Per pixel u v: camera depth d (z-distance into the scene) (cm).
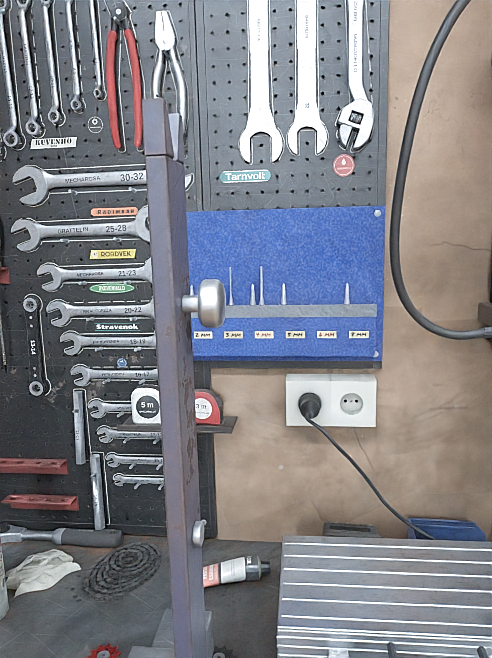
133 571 88.3
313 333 87.5
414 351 90.0
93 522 101.3
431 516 95.0
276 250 87.5
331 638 60.3
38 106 88.1
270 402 94.6
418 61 81.8
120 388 95.6
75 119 87.7
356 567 71.2
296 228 86.5
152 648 57.0
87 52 85.6
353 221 85.2
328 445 94.8
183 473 29.8
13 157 90.1
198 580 33.5
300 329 87.6
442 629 59.7
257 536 99.8
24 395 98.1
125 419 96.6
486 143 82.7
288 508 97.9
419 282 87.7
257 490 98.0
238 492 98.6
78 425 95.6
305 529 98.3
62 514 101.8
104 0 83.8
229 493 98.8
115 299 92.6
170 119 29.3
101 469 99.0
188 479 30.9
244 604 81.7
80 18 84.7
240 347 89.4
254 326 88.4
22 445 100.0
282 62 82.4
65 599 83.9
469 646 58.7
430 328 56.1
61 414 97.9
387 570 70.1
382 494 95.3
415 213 85.9
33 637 76.0
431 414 91.6
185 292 30.4
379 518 96.2
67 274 92.1
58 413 97.9
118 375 94.6
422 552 74.1
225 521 100.0
